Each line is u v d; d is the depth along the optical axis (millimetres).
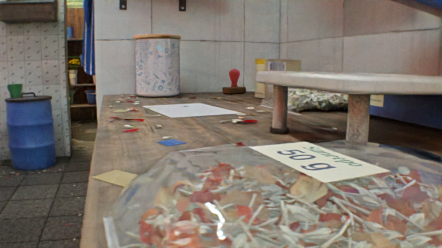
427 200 118
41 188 2313
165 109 650
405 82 261
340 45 866
